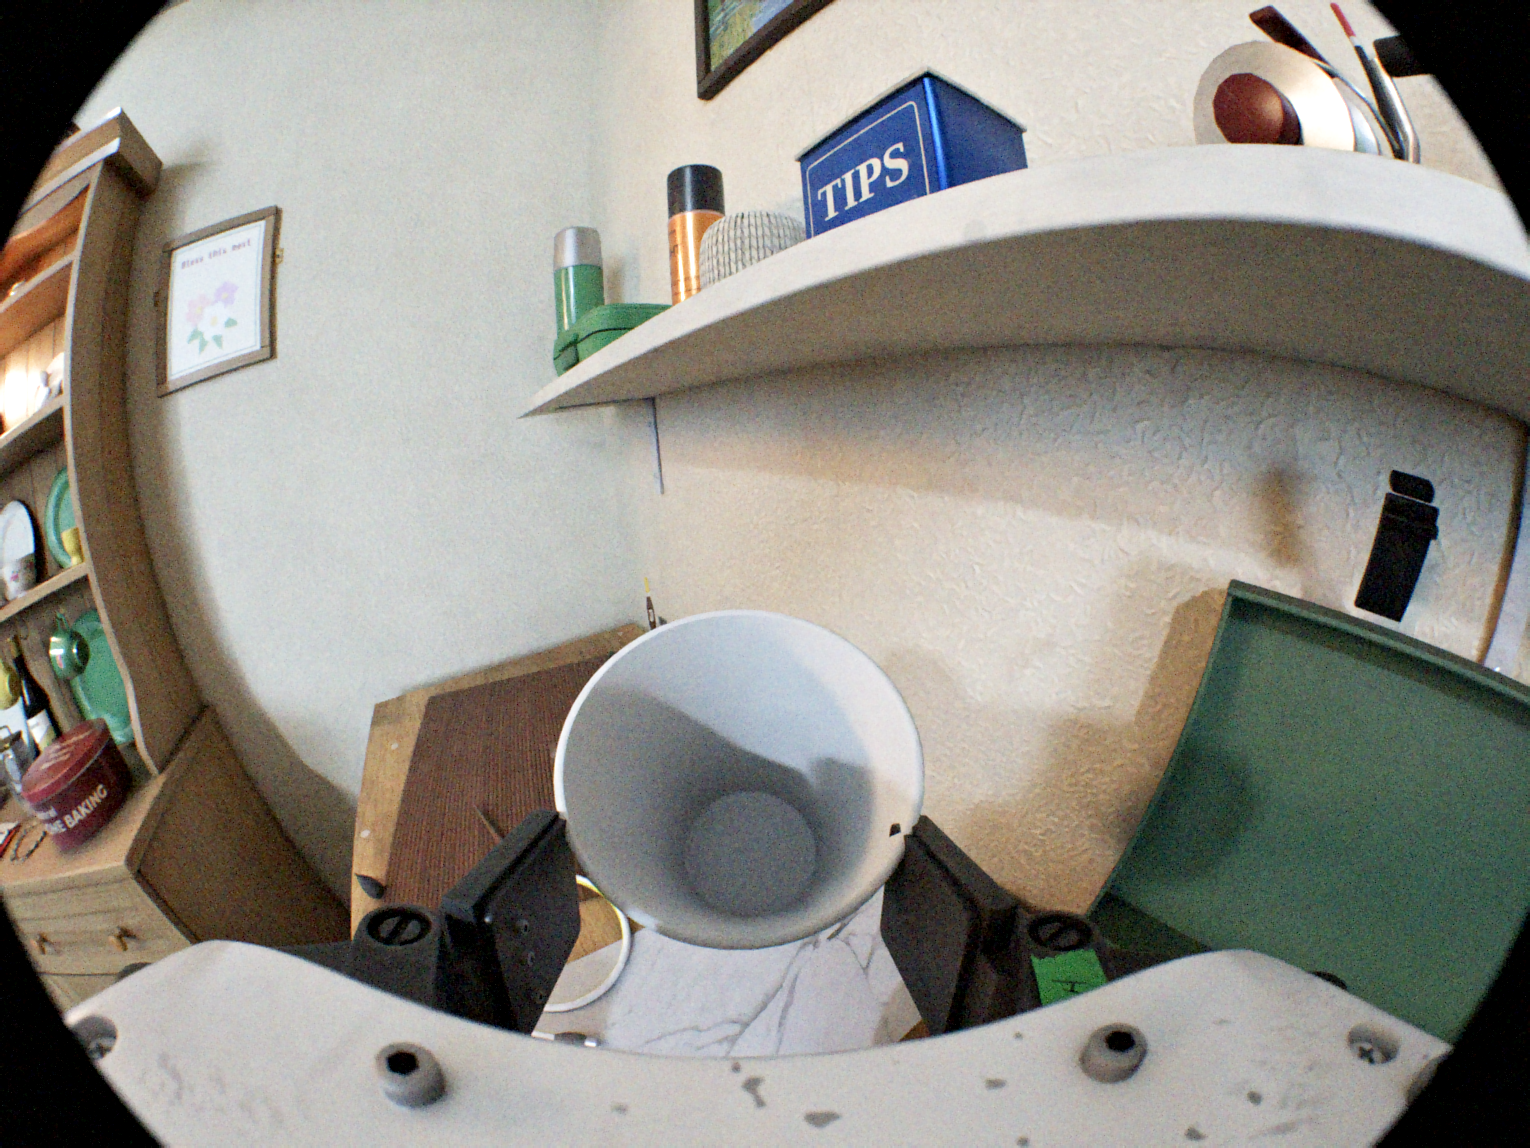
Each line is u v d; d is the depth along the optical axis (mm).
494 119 554
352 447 612
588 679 753
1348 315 54
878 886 74
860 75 248
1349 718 107
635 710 122
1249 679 157
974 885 58
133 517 314
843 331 223
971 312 168
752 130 360
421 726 612
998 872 360
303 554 590
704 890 157
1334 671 117
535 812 80
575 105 630
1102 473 233
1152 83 110
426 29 360
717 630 123
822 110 291
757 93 334
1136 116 130
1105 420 223
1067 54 135
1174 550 207
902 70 221
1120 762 254
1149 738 235
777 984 286
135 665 285
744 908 152
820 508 447
